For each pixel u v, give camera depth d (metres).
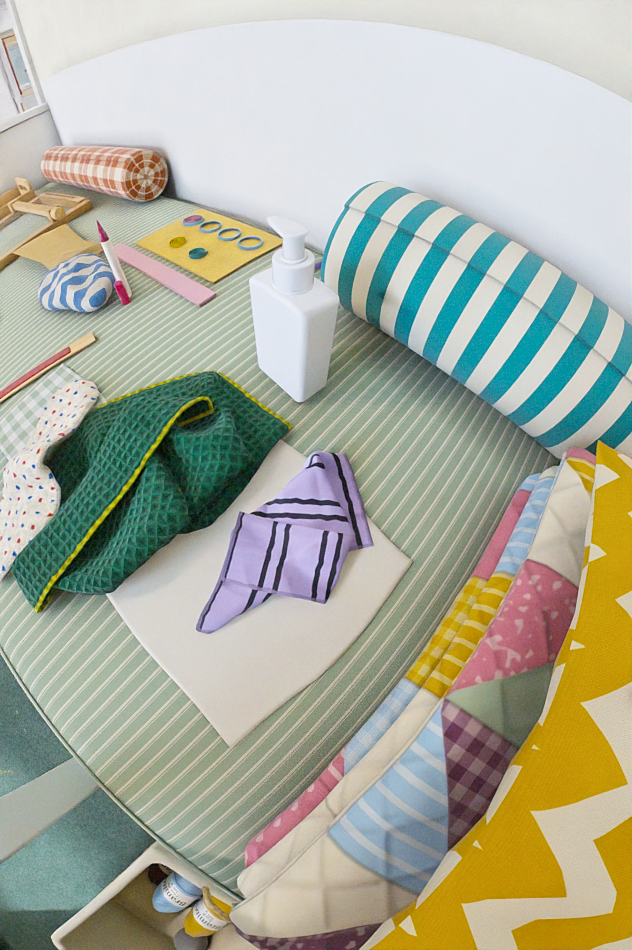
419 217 0.244
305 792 0.184
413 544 0.286
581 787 0.065
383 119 0.260
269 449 0.309
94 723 0.213
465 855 0.072
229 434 0.288
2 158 0.533
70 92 0.437
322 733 0.222
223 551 0.278
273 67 0.259
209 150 0.431
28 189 0.583
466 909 0.053
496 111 0.187
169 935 0.309
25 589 0.236
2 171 0.562
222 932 0.319
